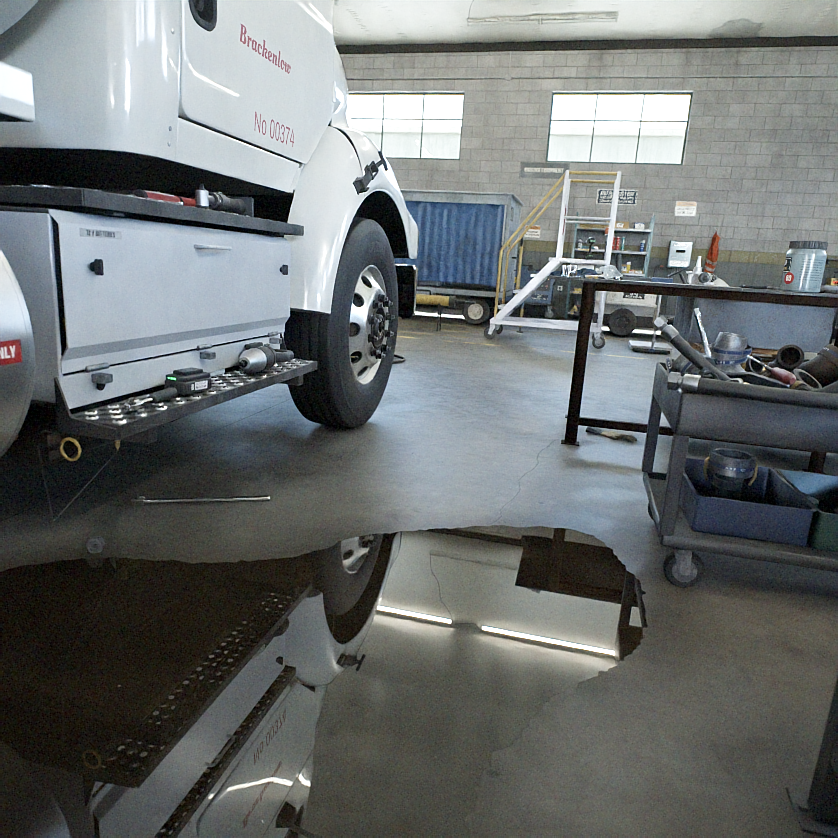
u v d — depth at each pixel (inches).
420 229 368.56
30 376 49.99
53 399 55.48
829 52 407.58
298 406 118.90
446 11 410.60
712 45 421.04
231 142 80.77
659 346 289.79
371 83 482.09
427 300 319.45
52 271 52.85
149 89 65.49
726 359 76.78
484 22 416.55
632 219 456.80
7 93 51.18
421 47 466.21
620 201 455.99
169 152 69.96
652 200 451.07
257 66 83.56
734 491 79.62
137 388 64.73
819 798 40.35
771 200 432.80
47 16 63.76
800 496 72.45
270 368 85.14
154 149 67.73
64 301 53.22
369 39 465.95
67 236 52.65
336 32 458.13
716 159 435.84
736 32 410.03
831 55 407.66
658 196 449.52
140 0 62.94
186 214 66.23
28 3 58.29
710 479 85.04
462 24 427.89
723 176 436.89
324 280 100.18
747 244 441.90
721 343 77.33
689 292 115.82
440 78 468.22
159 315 65.29
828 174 421.48
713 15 388.69
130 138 65.68
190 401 63.88
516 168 469.06
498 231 357.58
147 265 62.63
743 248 443.17
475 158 474.76
